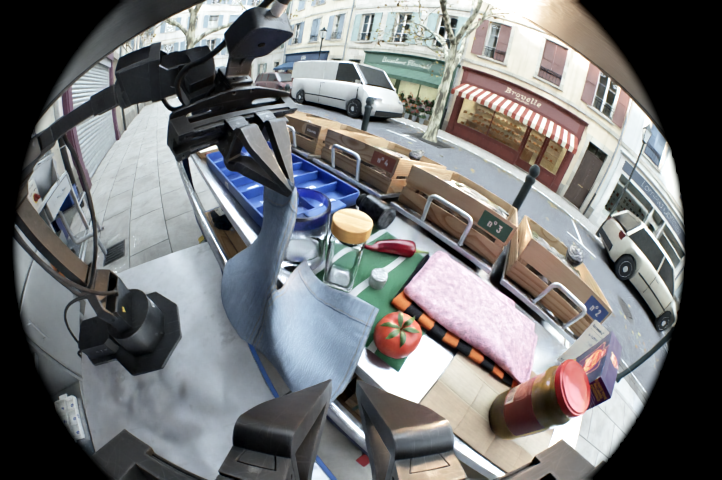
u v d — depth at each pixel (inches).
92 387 6.90
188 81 5.45
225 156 7.22
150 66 4.30
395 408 2.71
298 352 9.49
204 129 5.67
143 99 5.58
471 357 9.71
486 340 9.79
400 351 8.83
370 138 30.78
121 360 10.01
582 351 8.33
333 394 9.25
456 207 15.57
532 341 10.71
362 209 17.31
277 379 35.74
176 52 5.25
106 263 42.07
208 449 8.42
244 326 11.85
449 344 10.39
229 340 15.12
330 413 9.26
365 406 3.47
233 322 12.06
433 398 8.22
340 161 24.69
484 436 6.56
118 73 3.40
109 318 8.34
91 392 6.52
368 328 9.83
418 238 17.60
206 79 5.89
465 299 12.34
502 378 8.75
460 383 8.82
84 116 3.44
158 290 16.39
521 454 5.34
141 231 55.31
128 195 68.87
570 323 10.73
